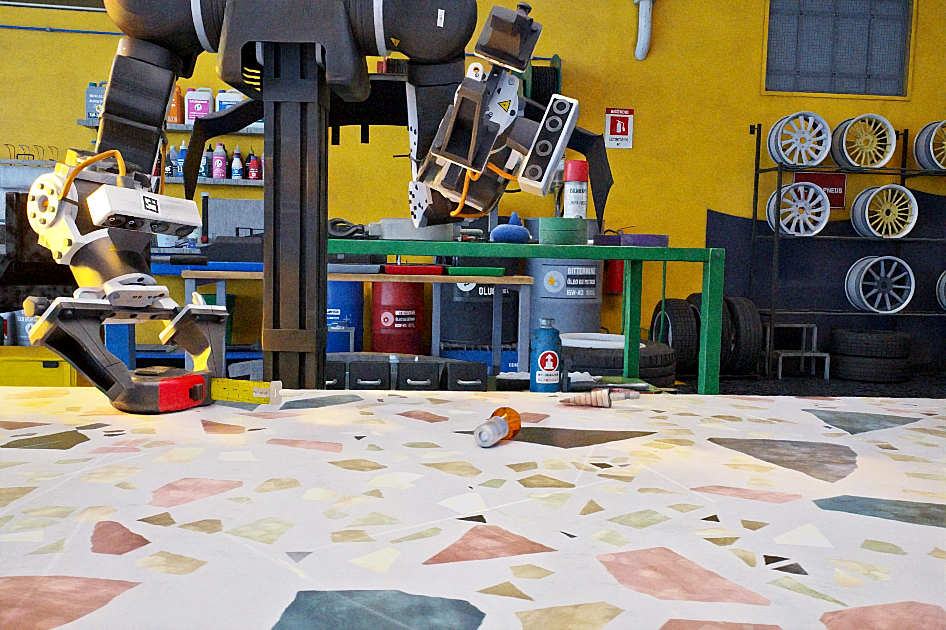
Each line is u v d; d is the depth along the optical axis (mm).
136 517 410
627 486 483
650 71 6464
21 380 3549
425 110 963
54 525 397
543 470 514
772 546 389
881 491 487
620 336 4074
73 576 337
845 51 6649
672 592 333
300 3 903
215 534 388
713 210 6612
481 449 565
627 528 409
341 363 1857
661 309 6252
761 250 6670
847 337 6334
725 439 614
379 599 320
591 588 335
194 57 998
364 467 511
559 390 1956
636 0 6352
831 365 6475
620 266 6357
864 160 6742
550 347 1929
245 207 5818
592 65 6403
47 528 393
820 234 6734
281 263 953
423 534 393
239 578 337
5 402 696
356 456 538
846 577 354
